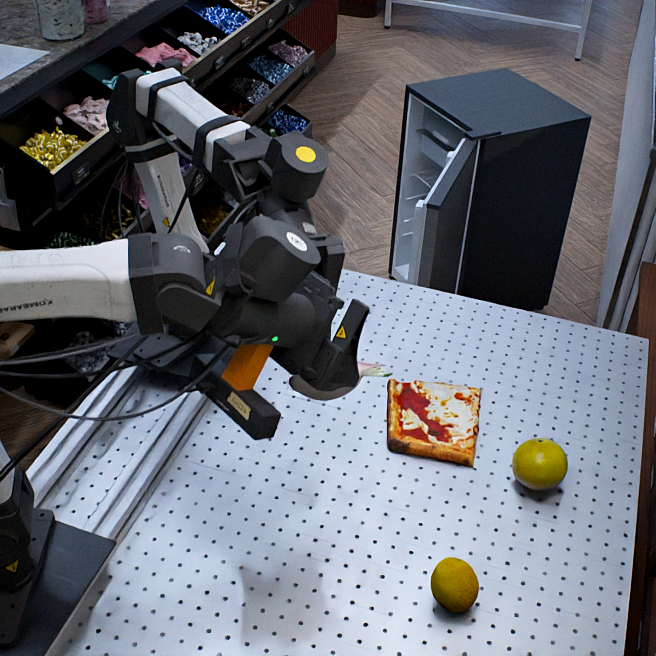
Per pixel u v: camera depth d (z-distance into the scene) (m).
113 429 1.275
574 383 1.401
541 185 2.673
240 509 1.166
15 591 0.976
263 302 0.804
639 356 1.464
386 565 1.103
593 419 1.335
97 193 2.589
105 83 2.434
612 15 5.969
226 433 1.280
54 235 2.415
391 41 5.242
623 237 2.566
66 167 2.077
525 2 6.075
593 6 6.115
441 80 2.767
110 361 2.553
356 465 1.240
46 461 1.166
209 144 1.048
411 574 1.093
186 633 1.010
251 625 1.023
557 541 1.143
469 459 1.237
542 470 1.165
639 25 4.565
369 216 3.545
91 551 1.042
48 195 2.075
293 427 1.296
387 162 3.936
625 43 5.486
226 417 1.306
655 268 2.311
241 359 0.852
